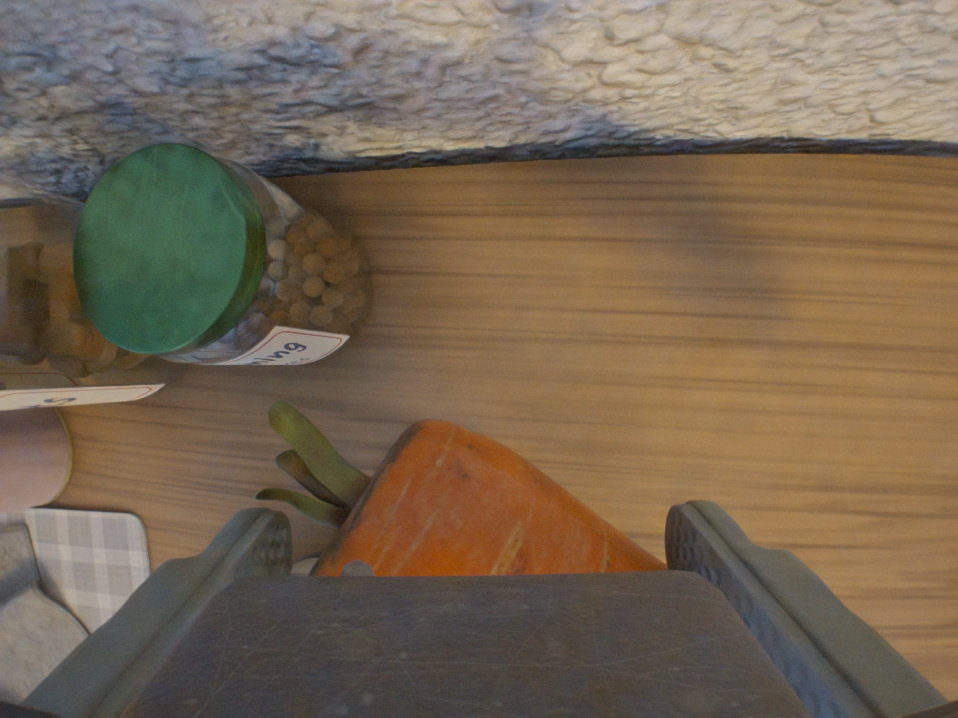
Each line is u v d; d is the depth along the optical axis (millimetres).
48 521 328
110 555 319
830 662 67
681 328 269
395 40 193
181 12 167
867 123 242
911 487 249
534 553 104
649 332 271
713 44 189
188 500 313
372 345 295
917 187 250
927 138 252
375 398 294
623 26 181
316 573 105
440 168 290
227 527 112
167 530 315
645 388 271
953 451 245
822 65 196
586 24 180
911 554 248
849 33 173
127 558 317
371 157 306
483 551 101
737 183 265
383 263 295
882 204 253
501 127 268
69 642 321
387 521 101
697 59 200
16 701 318
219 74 210
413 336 291
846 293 256
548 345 279
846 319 255
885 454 251
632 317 273
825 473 256
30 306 253
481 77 218
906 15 158
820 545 256
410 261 292
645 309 272
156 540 316
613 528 125
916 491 248
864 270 254
